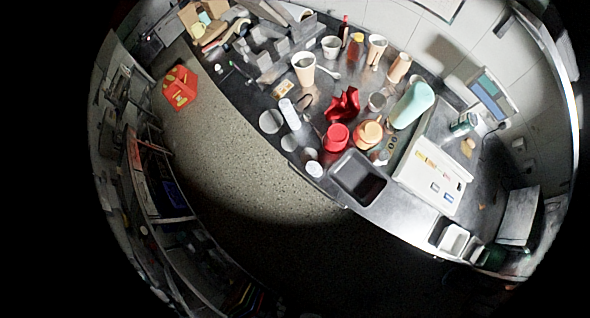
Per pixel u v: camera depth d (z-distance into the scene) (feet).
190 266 1.750
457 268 2.888
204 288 1.338
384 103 1.914
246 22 2.170
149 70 5.807
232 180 4.118
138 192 1.089
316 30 2.125
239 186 4.078
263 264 3.130
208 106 5.007
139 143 2.069
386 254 3.537
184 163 4.027
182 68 4.426
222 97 5.194
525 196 1.006
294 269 3.197
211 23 2.534
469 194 1.625
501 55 0.991
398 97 2.143
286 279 2.988
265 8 1.231
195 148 4.324
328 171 1.556
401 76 2.100
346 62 2.318
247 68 1.791
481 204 1.543
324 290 2.908
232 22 2.635
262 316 1.684
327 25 2.616
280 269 3.137
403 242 3.695
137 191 1.067
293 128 1.789
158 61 6.138
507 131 1.496
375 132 1.534
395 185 1.684
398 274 3.177
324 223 3.910
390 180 1.706
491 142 1.866
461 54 1.487
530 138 1.051
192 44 2.490
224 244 3.176
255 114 1.907
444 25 1.377
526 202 0.897
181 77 4.525
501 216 1.384
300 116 1.928
